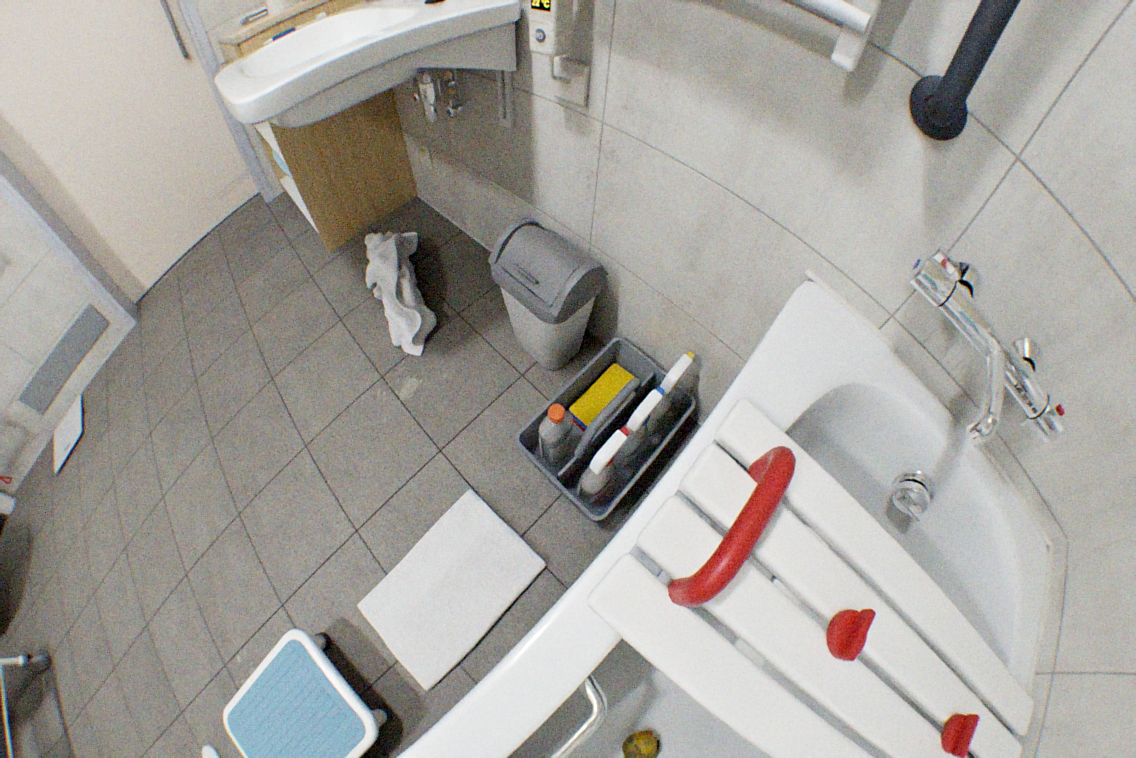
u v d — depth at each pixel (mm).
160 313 1124
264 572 755
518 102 731
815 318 489
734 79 416
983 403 266
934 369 435
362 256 1261
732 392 425
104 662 468
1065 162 143
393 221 1354
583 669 291
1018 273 257
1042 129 149
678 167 588
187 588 683
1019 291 265
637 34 458
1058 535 298
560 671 288
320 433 947
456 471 930
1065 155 139
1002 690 207
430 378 1045
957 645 252
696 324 806
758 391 427
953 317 313
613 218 783
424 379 1042
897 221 372
